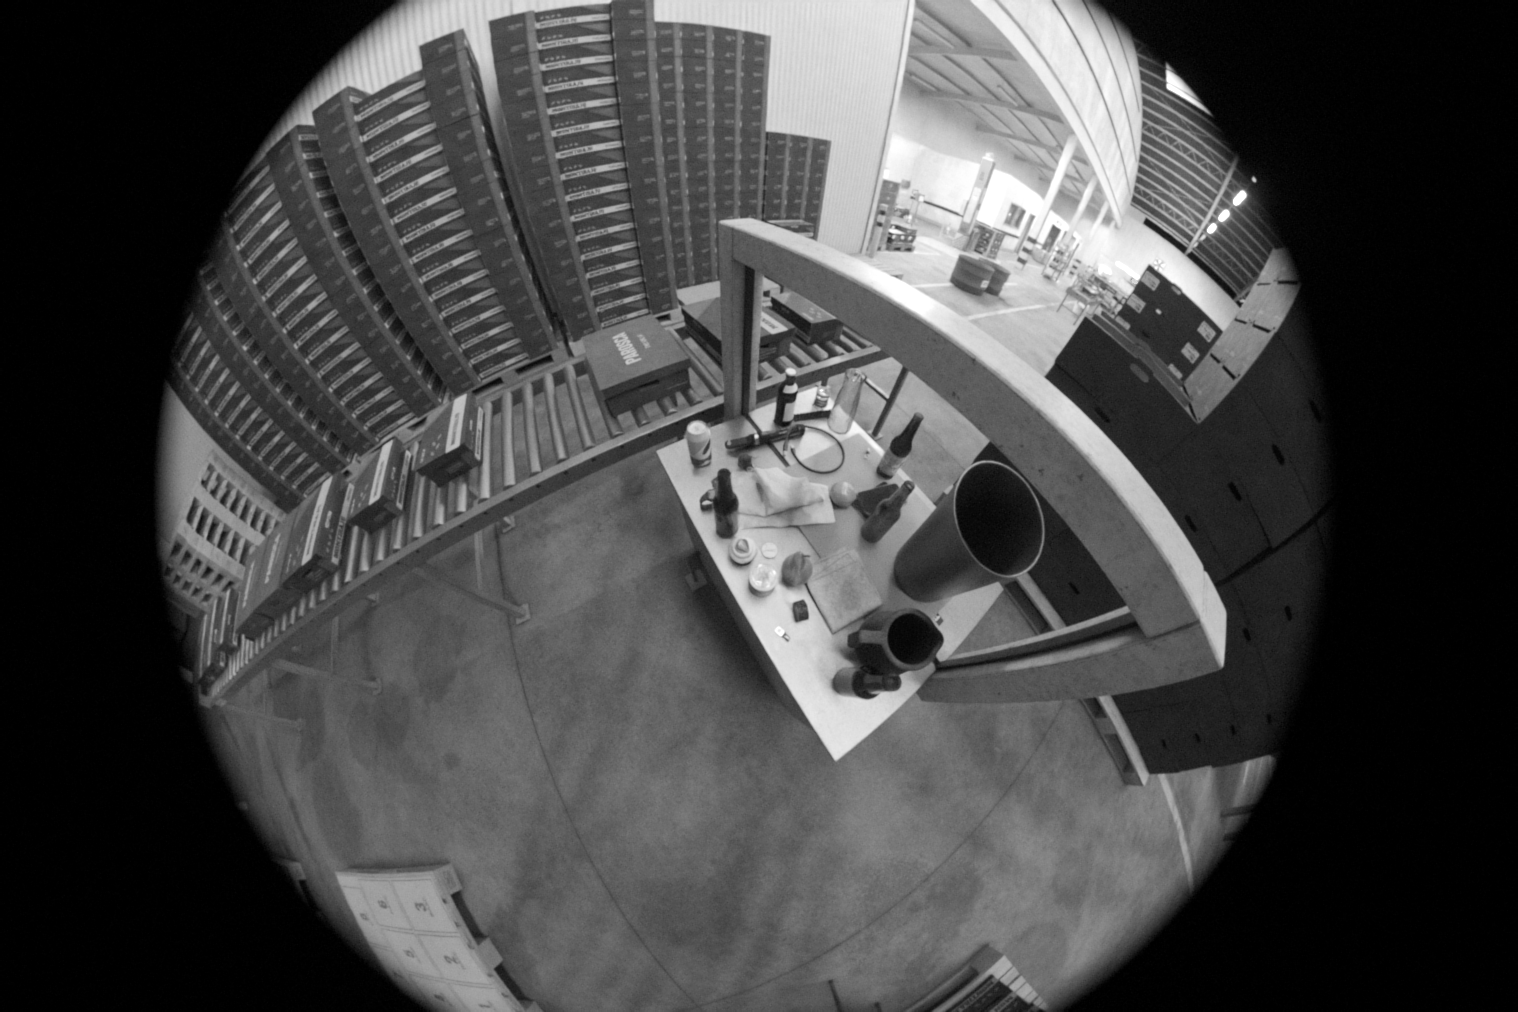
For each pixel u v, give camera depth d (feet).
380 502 2.108
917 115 21.132
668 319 9.419
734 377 2.742
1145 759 2.082
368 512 2.047
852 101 7.359
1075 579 3.568
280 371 2.521
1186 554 0.440
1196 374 1.815
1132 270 32.772
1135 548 0.539
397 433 6.129
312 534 1.702
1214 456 1.283
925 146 25.158
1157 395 1.815
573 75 2.925
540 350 7.549
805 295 1.446
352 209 2.071
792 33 4.584
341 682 2.362
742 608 2.134
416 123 1.841
